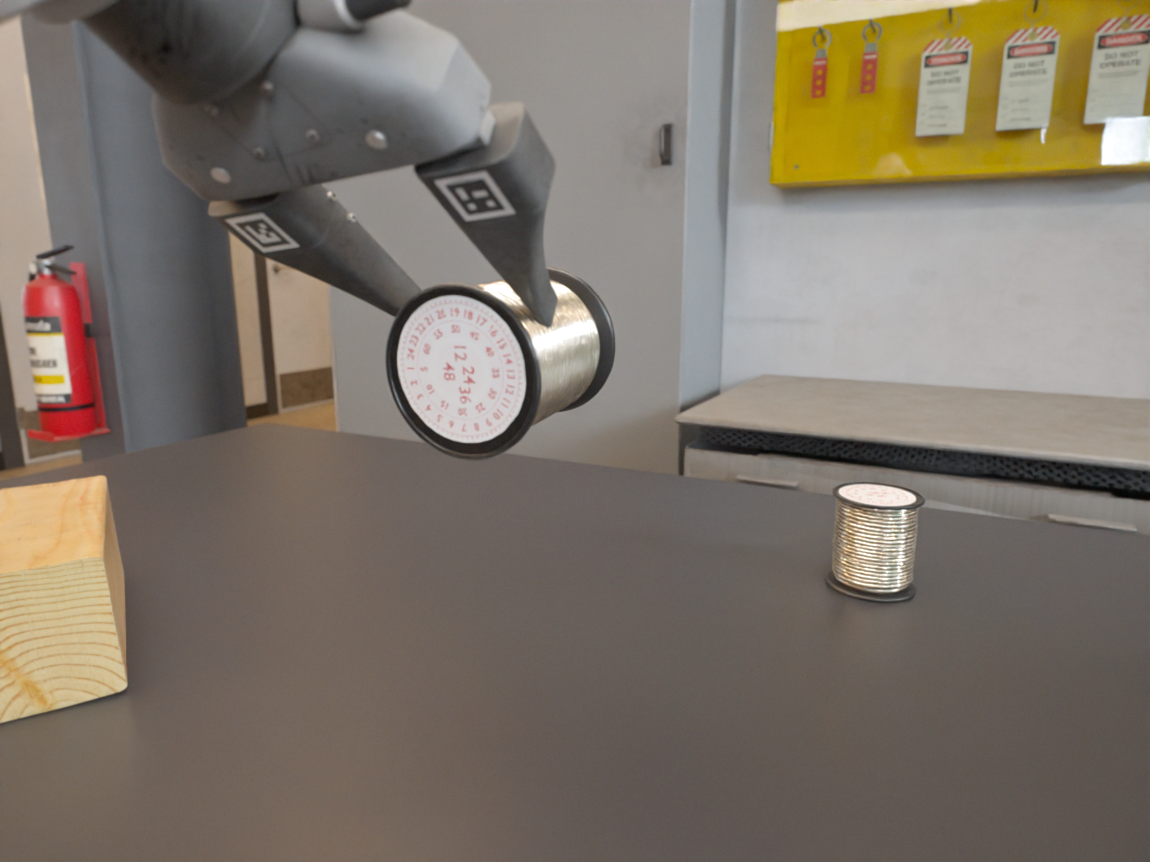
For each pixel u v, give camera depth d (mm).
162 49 175
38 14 166
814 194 1510
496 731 423
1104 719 436
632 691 463
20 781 380
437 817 356
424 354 294
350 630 540
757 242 1580
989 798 370
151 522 768
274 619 557
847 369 1543
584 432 1556
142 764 394
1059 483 1378
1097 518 923
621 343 1480
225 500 841
